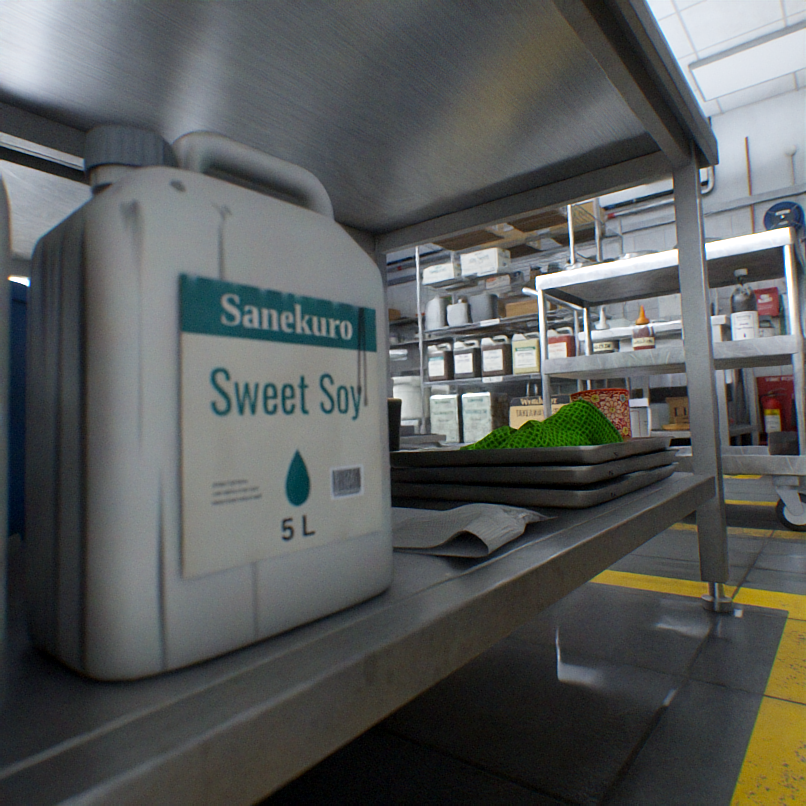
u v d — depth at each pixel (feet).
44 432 0.908
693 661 2.442
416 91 2.641
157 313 0.832
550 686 2.262
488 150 3.248
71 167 3.105
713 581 3.056
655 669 2.379
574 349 11.583
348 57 2.378
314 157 3.255
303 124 2.894
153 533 0.806
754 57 15.135
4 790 0.559
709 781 1.648
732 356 5.167
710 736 1.875
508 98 2.727
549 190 3.735
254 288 0.945
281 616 0.940
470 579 1.240
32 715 0.704
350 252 1.145
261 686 0.764
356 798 1.627
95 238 0.829
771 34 14.429
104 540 0.793
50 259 0.916
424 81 2.566
